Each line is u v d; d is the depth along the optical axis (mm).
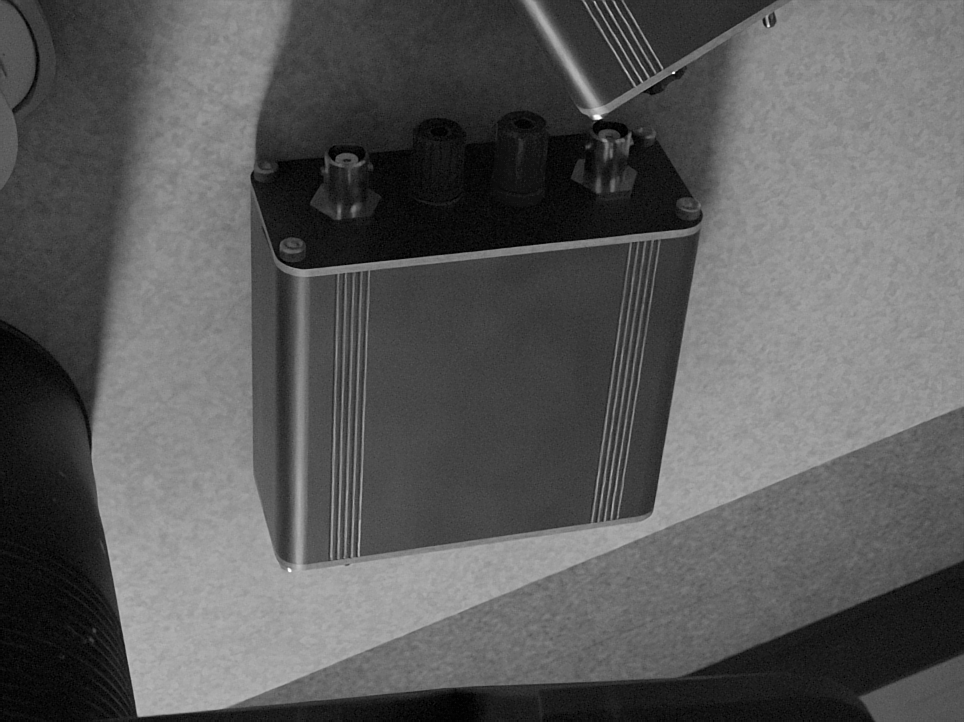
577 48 396
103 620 405
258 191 435
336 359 431
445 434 454
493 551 547
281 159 445
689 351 518
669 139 472
